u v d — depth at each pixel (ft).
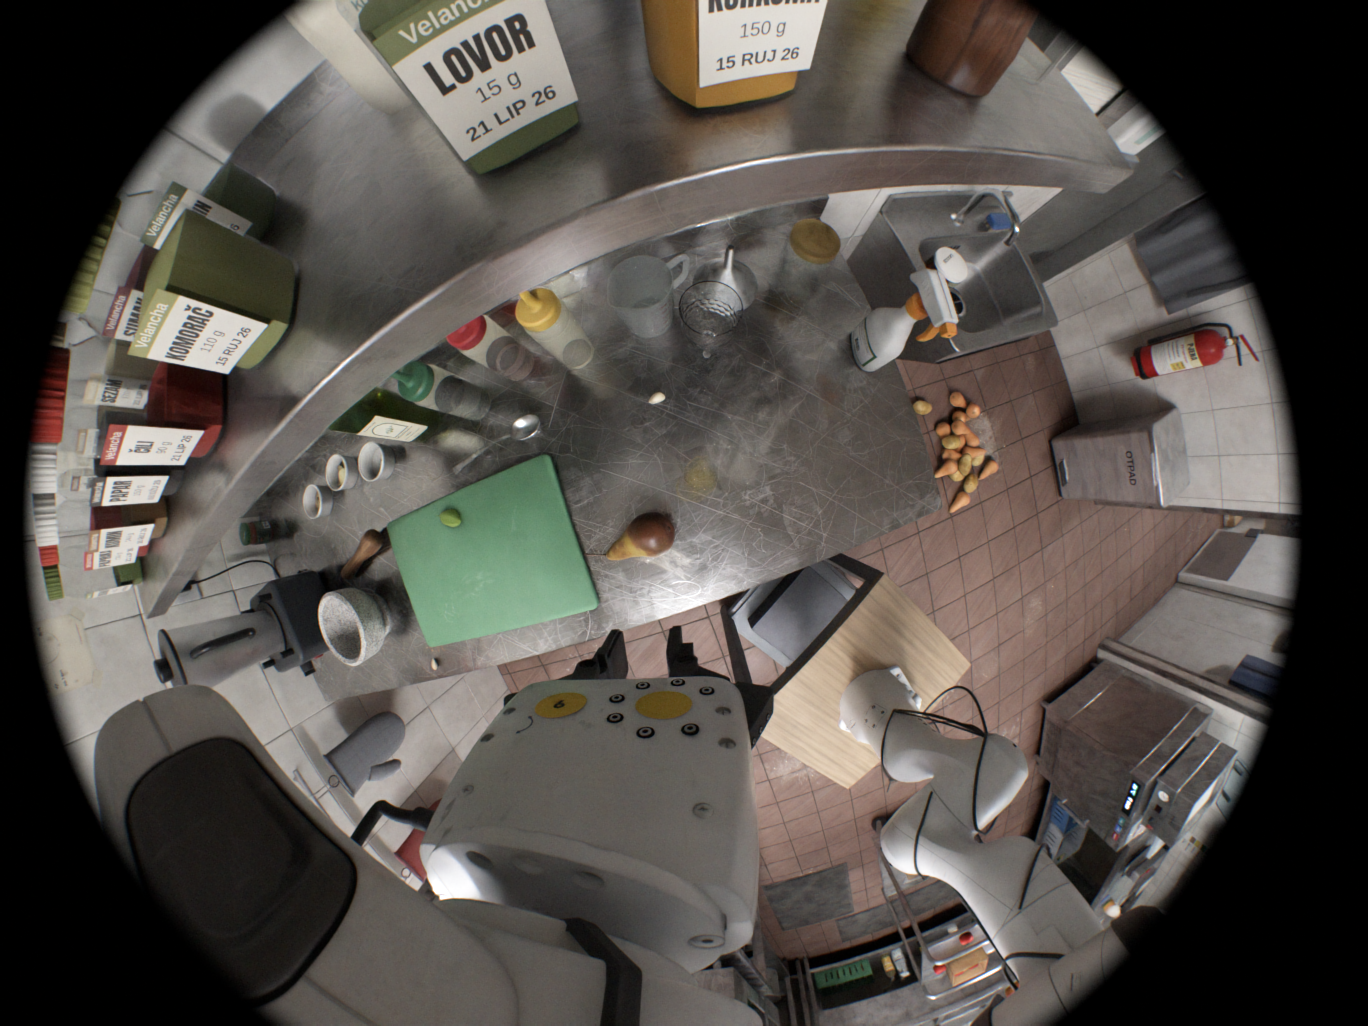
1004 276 1.742
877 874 5.167
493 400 1.872
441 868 0.169
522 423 1.855
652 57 0.259
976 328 2.006
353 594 1.802
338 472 1.999
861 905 5.317
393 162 0.349
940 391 4.231
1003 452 4.206
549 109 0.267
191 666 0.954
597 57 0.303
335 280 0.378
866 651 2.135
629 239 0.423
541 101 0.251
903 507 1.740
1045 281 3.263
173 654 0.866
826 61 0.273
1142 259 1.621
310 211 0.369
